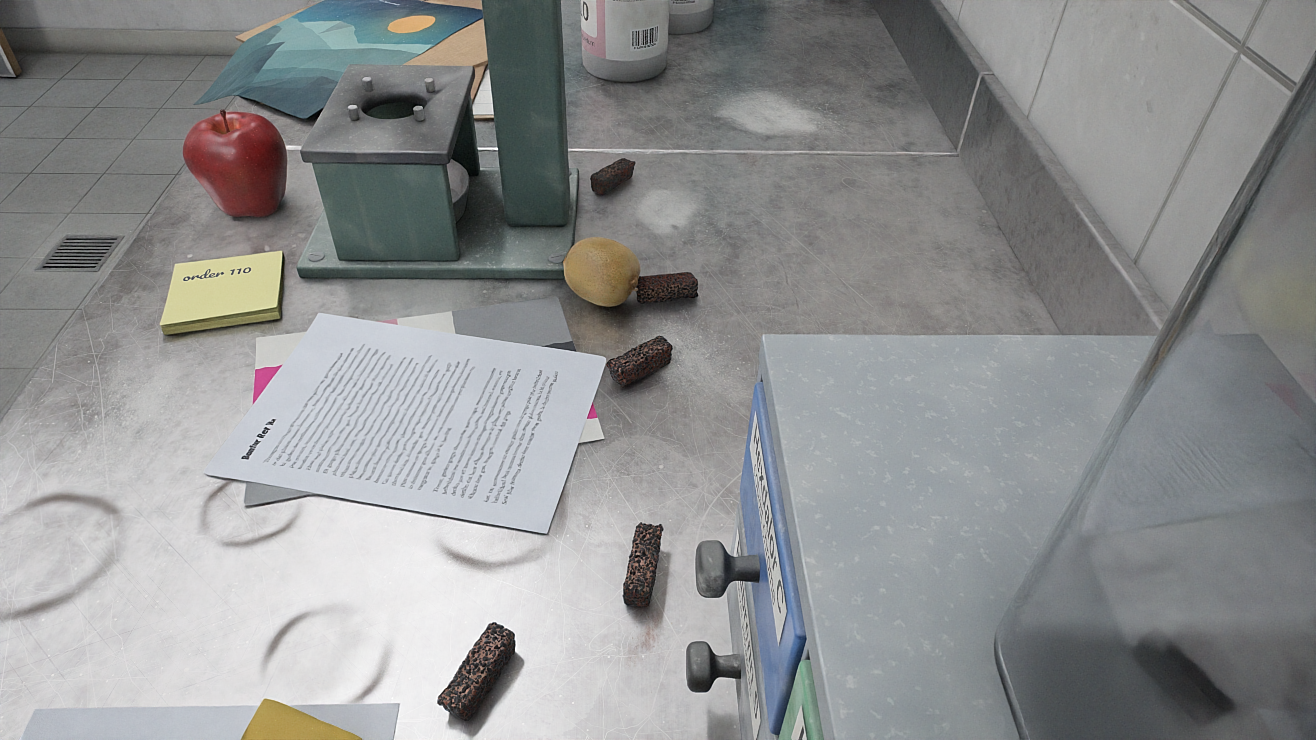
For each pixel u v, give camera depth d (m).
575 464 0.520
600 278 0.604
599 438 0.534
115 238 2.180
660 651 0.431
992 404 0.318
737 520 0.398
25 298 1.998
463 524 0.485
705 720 0.406
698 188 0.757
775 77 0.930
